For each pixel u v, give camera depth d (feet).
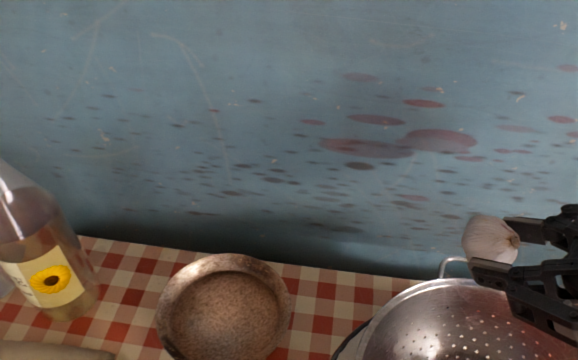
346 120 1.593
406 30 1.325
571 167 1.595
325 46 1.400
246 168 1.835
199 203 2.037
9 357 1.508
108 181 2.017
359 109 1.552
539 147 1.554
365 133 1.623
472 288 1.500
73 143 1.872
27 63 1.603
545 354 1.448
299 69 1.473
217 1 1.342
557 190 1.683
